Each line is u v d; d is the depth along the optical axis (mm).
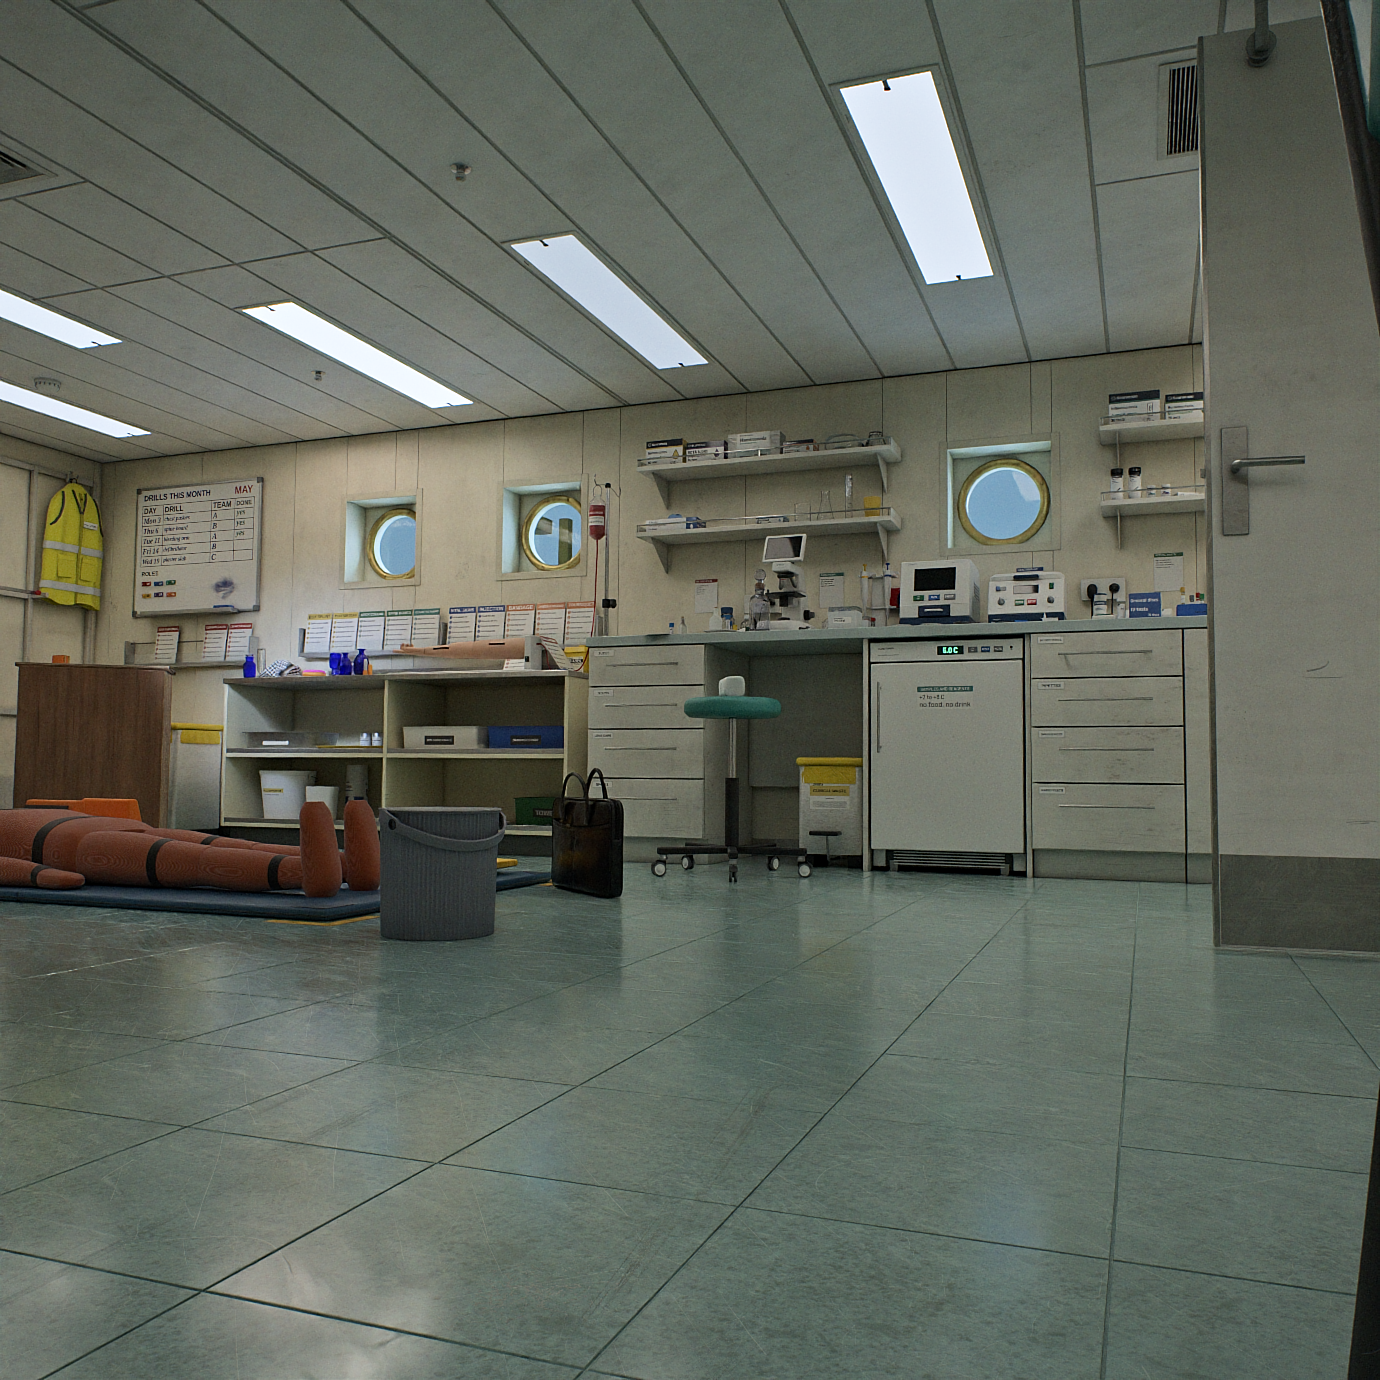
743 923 2873
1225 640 2523
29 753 5061
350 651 5910
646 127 3132
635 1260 893
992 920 2973
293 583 6138
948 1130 1224
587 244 3820
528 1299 825
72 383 5268
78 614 6493
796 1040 1628
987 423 4937
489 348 4787
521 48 2793
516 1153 1139
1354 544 2455
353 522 6097
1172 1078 1440
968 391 4973
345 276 4096
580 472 5591
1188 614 4115
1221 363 2559
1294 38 2552
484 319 4478
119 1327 780
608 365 4978
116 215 3658
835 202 3536
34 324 4558
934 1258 901
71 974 2097
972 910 3186
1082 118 3071
